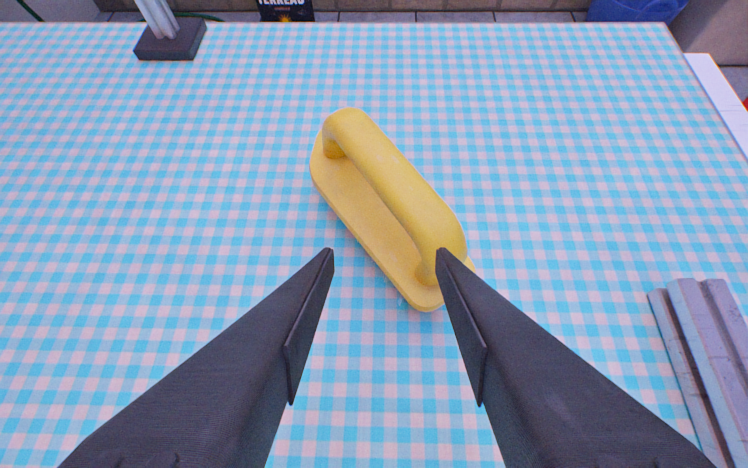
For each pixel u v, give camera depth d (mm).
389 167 189
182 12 1856
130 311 240
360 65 359
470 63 359
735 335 198
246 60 365
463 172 293
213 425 60
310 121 323
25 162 303
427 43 375
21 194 287
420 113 326
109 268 255
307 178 292
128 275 252
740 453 176
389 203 185
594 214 272
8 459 200
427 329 232
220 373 73
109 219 275
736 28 1436
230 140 313
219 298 243
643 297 240
